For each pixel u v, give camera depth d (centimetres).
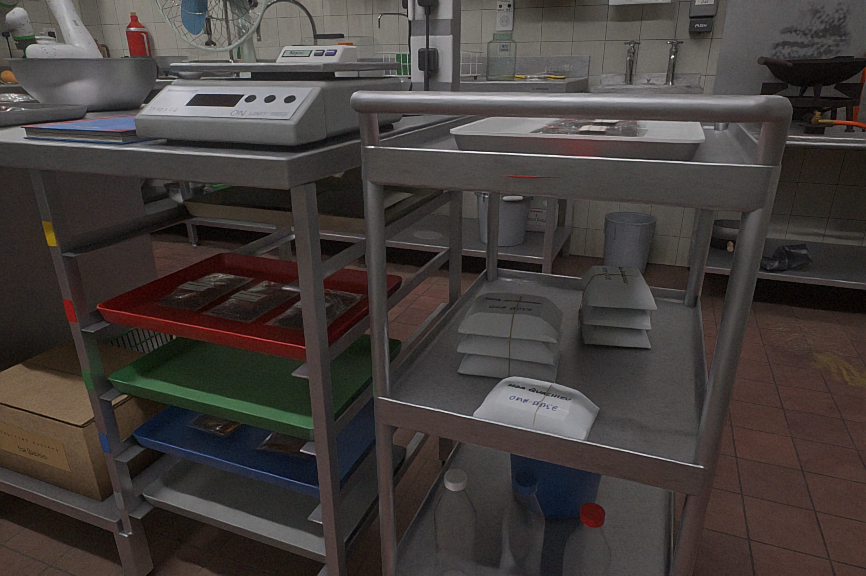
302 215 68.7
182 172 68.3
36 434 112.6
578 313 111.3
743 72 254.5
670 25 258.9
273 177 63.8
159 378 102.4
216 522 102.0
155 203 358.3
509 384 80.4
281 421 85.1
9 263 129.9
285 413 91.9
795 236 269.9
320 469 83.0
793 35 243.4
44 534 128.7
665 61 264.6
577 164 58.7
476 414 77.5
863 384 185.7
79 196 143.6
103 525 109.5
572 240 309.7
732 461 150.5
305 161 65.9
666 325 106.0
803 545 124.3
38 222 134.9
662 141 67.7
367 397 95.5
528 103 51.7
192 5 116.3
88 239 91.8
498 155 61.3
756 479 144.0
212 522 102.6
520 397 77.2
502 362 88.2
